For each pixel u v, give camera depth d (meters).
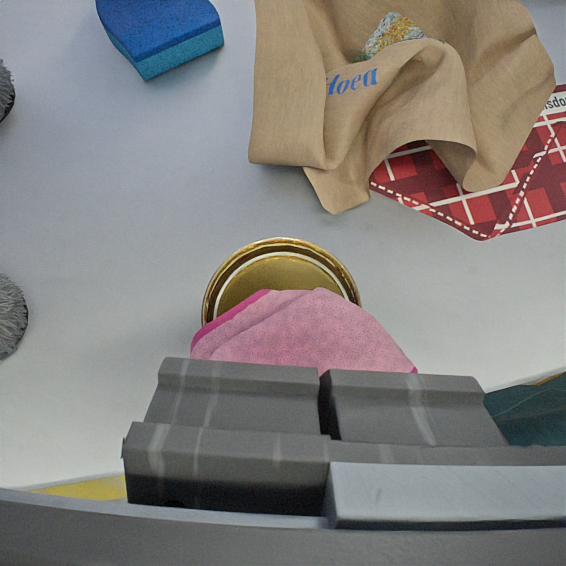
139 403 0.272
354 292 0.268
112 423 0.270
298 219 0.292
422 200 0.292
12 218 0.299
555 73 0.311
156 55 0.298
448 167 0.255
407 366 0.260
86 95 0.317
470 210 0.290
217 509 0.057
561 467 0.055
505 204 0.290
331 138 0.265
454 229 0.288
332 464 0.054
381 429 0.066
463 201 0.291
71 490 1.020
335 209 0.279
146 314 0.283
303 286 0.282
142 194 0.299
